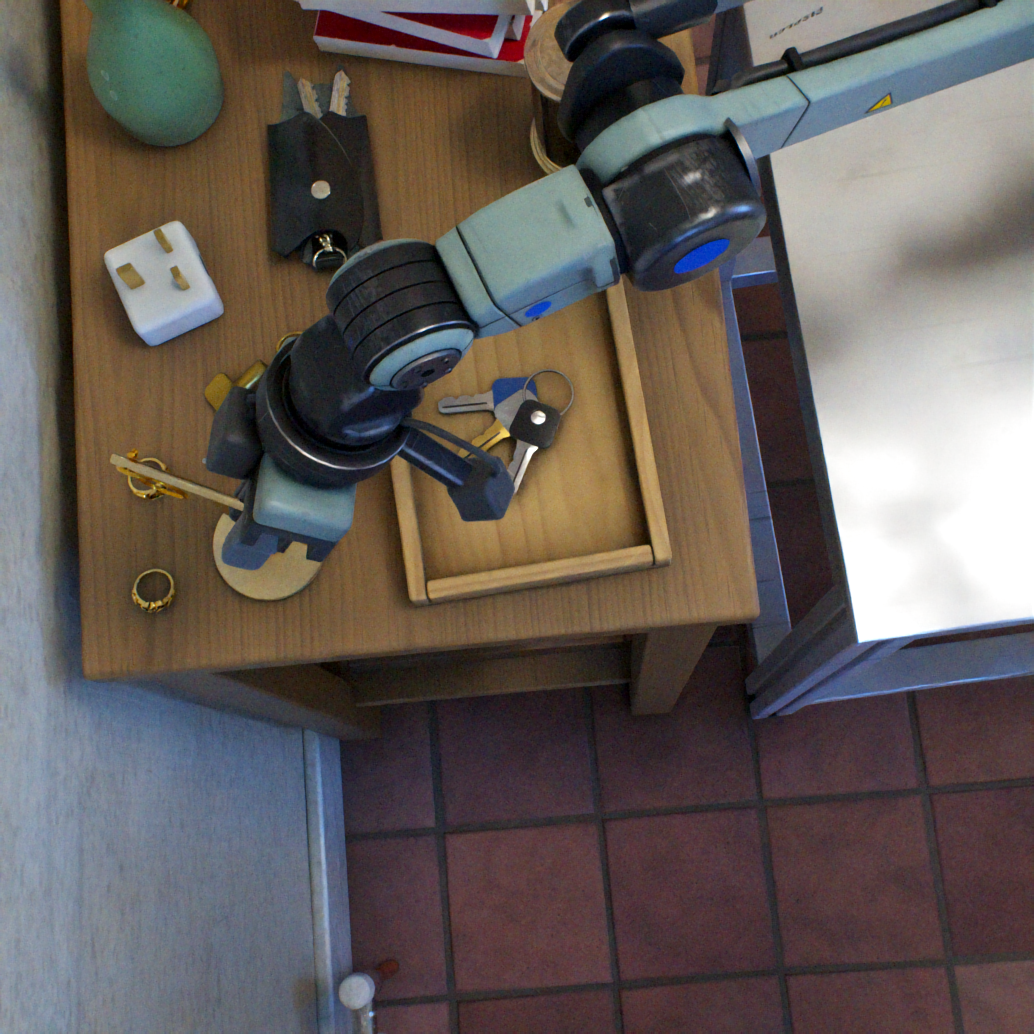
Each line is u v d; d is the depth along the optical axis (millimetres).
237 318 818
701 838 1524
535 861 1531
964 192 926
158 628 787
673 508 781
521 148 826
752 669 1554
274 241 812
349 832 1549
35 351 826
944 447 896
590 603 774
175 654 784
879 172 933
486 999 1509
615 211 507
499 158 826
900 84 551
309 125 818
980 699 1532
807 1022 1484
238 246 826
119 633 788
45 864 770
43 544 809
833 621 977
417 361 510
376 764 1561
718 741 1542
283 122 822
